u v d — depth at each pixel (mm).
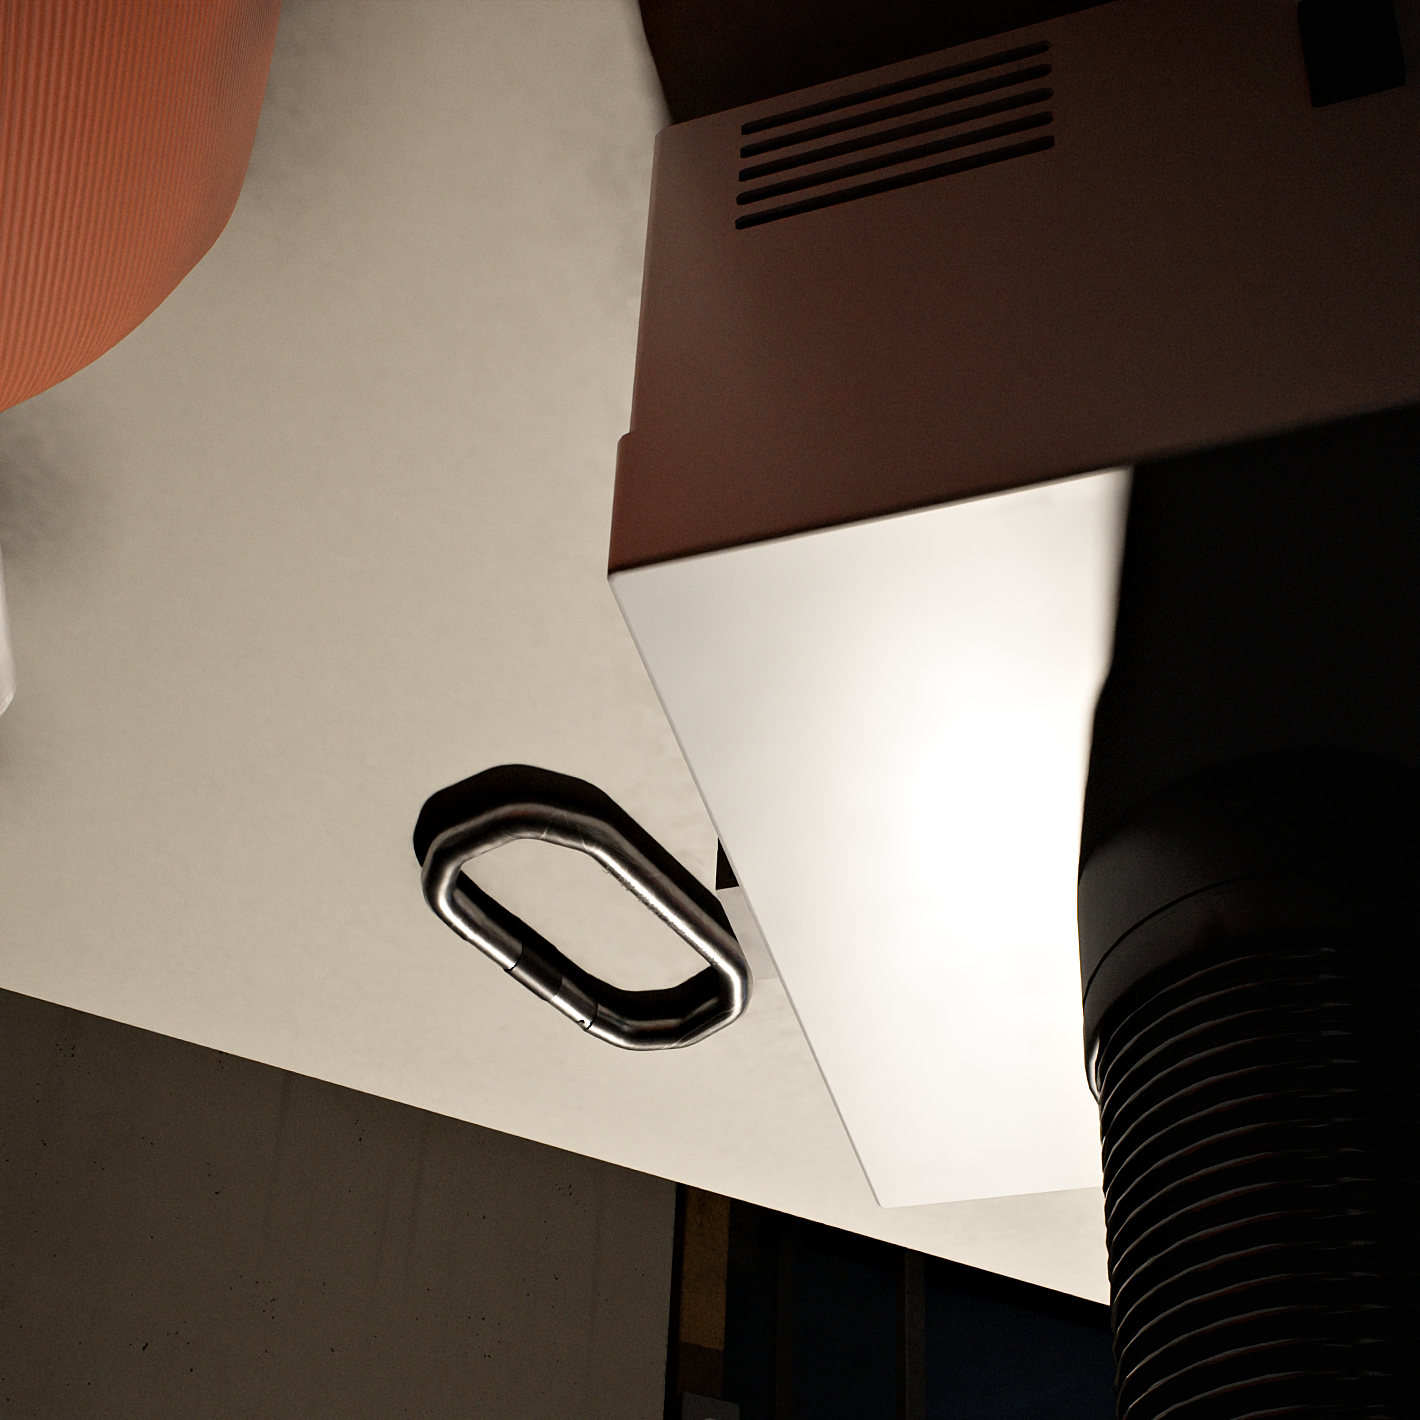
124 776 536
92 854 566
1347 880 314
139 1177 2022
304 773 530
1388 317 277
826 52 353
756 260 330
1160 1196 310
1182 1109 313
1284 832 320
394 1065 652
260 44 324
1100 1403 3380
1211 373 283
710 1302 2500
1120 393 287
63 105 267
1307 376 277
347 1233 2095
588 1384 2143
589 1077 651
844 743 334
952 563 299
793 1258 2815
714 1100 659
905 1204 469
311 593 474
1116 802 342
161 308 408
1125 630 308
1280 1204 295
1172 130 312
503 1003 617
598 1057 640
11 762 534
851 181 331
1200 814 329
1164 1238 307
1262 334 283
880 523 293
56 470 446
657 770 520
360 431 432
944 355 305
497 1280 2148
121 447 440
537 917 578
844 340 314
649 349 328
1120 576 299
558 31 353
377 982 612
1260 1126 300
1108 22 329
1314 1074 302
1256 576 297
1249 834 322
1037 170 318
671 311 331
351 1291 2070
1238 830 323
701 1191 2565
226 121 316
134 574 472
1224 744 328
